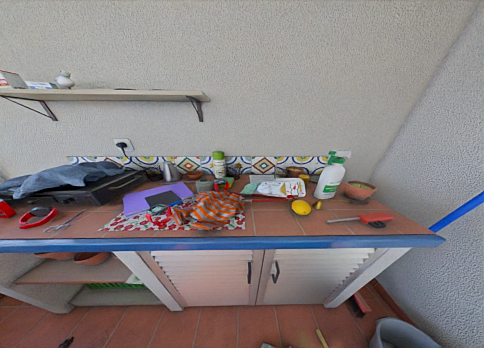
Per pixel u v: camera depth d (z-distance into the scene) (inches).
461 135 20.10
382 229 15.25
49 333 25.79
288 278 21.33
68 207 19.15
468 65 19.45
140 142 28.31
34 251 13.72
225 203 17.84
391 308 29.39
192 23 19.09
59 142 28.02
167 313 28.61
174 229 15.08
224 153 29.99
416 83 23.45
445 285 21.74
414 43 20.63
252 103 24.70
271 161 30.96
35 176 16.93
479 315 18.65
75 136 27.41
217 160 27.16
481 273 18.47
